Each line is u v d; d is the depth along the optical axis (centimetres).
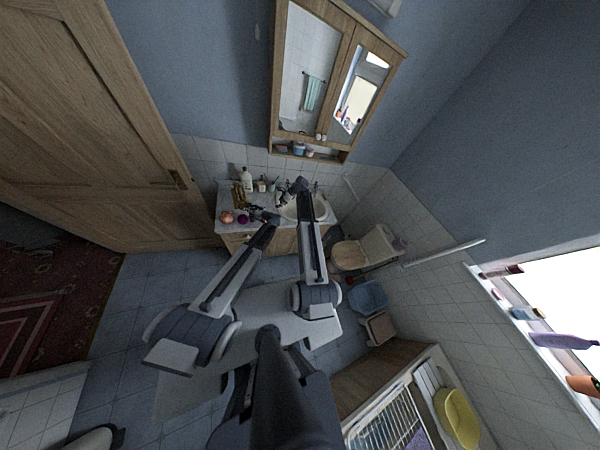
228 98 66.0
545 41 61.6
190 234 125.3
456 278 102.9
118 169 65.9
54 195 66.5
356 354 138.7
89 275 110.1
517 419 78.5
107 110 48.7
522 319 76.3
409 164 127.5
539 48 63.3
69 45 36.0
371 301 176.5
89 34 35.0
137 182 73.7
